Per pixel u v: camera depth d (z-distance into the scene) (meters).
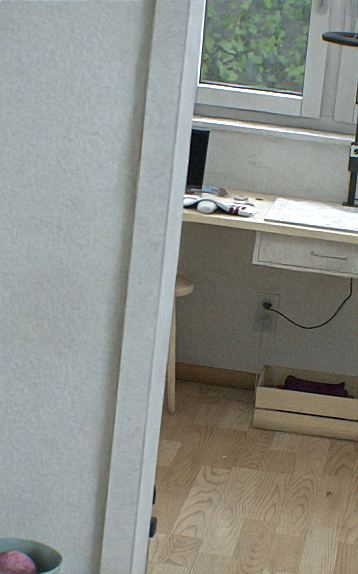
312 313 6.283
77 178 2.562
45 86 2.540
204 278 6.321
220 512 5.085
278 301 6.285
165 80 2.497
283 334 6.318
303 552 4.834
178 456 5.550
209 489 5.273
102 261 2.583
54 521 2.687
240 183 6.223
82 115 2.540
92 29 2.510
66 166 2.561
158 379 2.668
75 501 2.674
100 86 2.527
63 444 2.656
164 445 5.644
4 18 2.528
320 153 6.152
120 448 2.630
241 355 6.360
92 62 2.521
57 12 2.513
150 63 2.495
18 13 2.523
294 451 5.720
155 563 4.647
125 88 2.521
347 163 6.144
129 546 2.662
